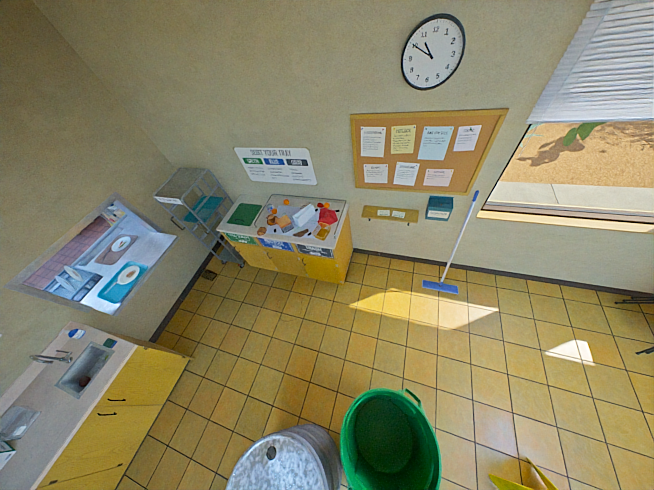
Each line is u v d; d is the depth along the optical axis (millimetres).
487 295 2574
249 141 2139
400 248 2836
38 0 1658
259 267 3195
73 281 2577
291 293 3004
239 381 2482
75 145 1979
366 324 2608
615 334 2177
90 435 1790
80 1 1577
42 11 1714
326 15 1257
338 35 1311
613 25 994
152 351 2161
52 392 1848
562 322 2303
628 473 1689
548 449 1818
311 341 2600
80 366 1995
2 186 1661
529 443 1853
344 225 2428
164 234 2734
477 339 2337
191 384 2549
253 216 2555
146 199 2577
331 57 1407
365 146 1817
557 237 2018
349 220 2632
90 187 2110
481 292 2604
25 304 1847
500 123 1415
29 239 1814
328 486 1426
